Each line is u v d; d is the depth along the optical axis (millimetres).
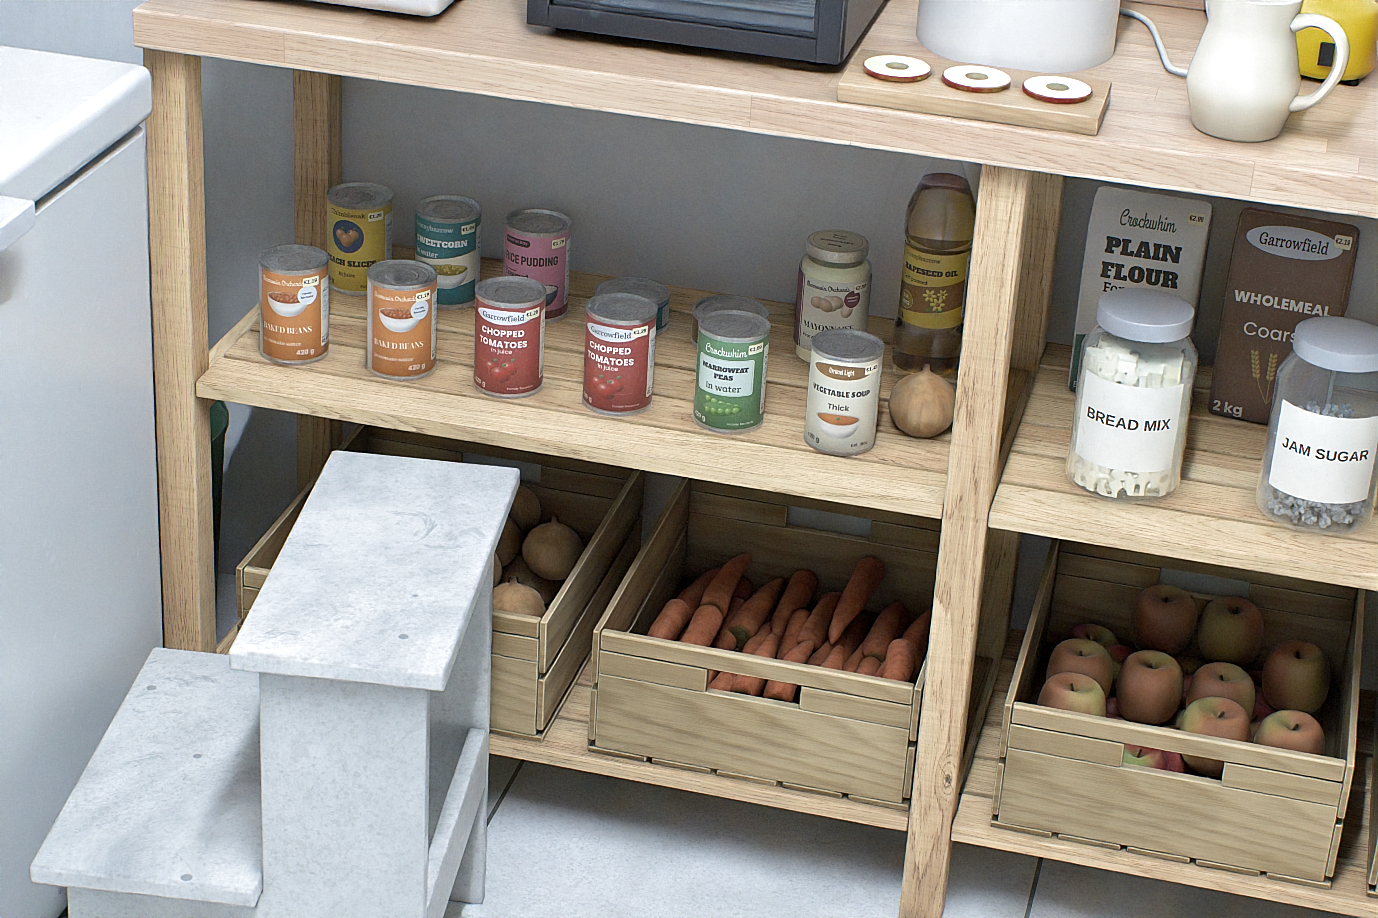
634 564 2976
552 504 3244
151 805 2567
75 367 2587
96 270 2598
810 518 3230
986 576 3127
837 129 2500
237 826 2544
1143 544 2630
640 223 3121
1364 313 2952
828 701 2808
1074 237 2997
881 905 2912
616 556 3138
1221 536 2635
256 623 2388
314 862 2465
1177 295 2824
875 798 2845
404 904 2475
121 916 2517
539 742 2922
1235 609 2996
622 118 3070
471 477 2660
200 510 2895
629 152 3086
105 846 2504
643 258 3139
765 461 2726
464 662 2741
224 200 3243
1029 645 2870
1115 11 2634
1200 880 2775
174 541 2908
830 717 2815
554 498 3240
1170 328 2612
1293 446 2619
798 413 2830
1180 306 2652
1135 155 2440
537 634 2863
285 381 2832
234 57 2622
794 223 3073
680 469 2721
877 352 2716
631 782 3097
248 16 2629
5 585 2514
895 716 2795
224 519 3440
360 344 2925
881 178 3024
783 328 3034
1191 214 2811
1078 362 2889
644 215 3115
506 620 2864
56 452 2576
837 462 2733
